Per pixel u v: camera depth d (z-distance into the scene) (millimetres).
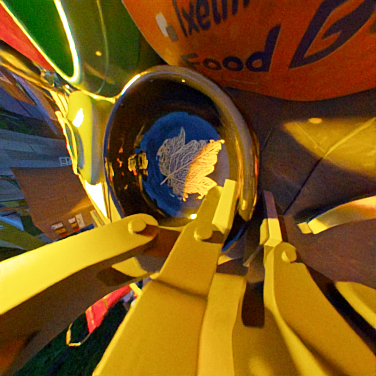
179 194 128
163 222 125
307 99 58
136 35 61
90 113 98
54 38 93
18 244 3145
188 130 102
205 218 50
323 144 62
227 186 64
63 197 1566
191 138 103
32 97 1104
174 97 80
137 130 111
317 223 62
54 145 3698
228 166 91
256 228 53
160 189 137
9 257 8119
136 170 132
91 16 54
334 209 57
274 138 80
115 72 68
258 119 80
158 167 133
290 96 59
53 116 1119
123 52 62
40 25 91
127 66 68
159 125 111
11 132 3573
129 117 94
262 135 82
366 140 54
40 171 1832
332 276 80
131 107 84
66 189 1711
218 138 89
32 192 1472
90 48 59
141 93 70
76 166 128
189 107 87
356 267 72
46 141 3766
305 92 53
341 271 77
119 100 71
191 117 94
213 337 55
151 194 137
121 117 88
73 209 1493
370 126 53
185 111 92
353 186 59
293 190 83
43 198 1439
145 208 131
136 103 81
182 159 114
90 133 102
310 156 68
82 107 99
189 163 111
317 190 68
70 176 1992
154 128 113
